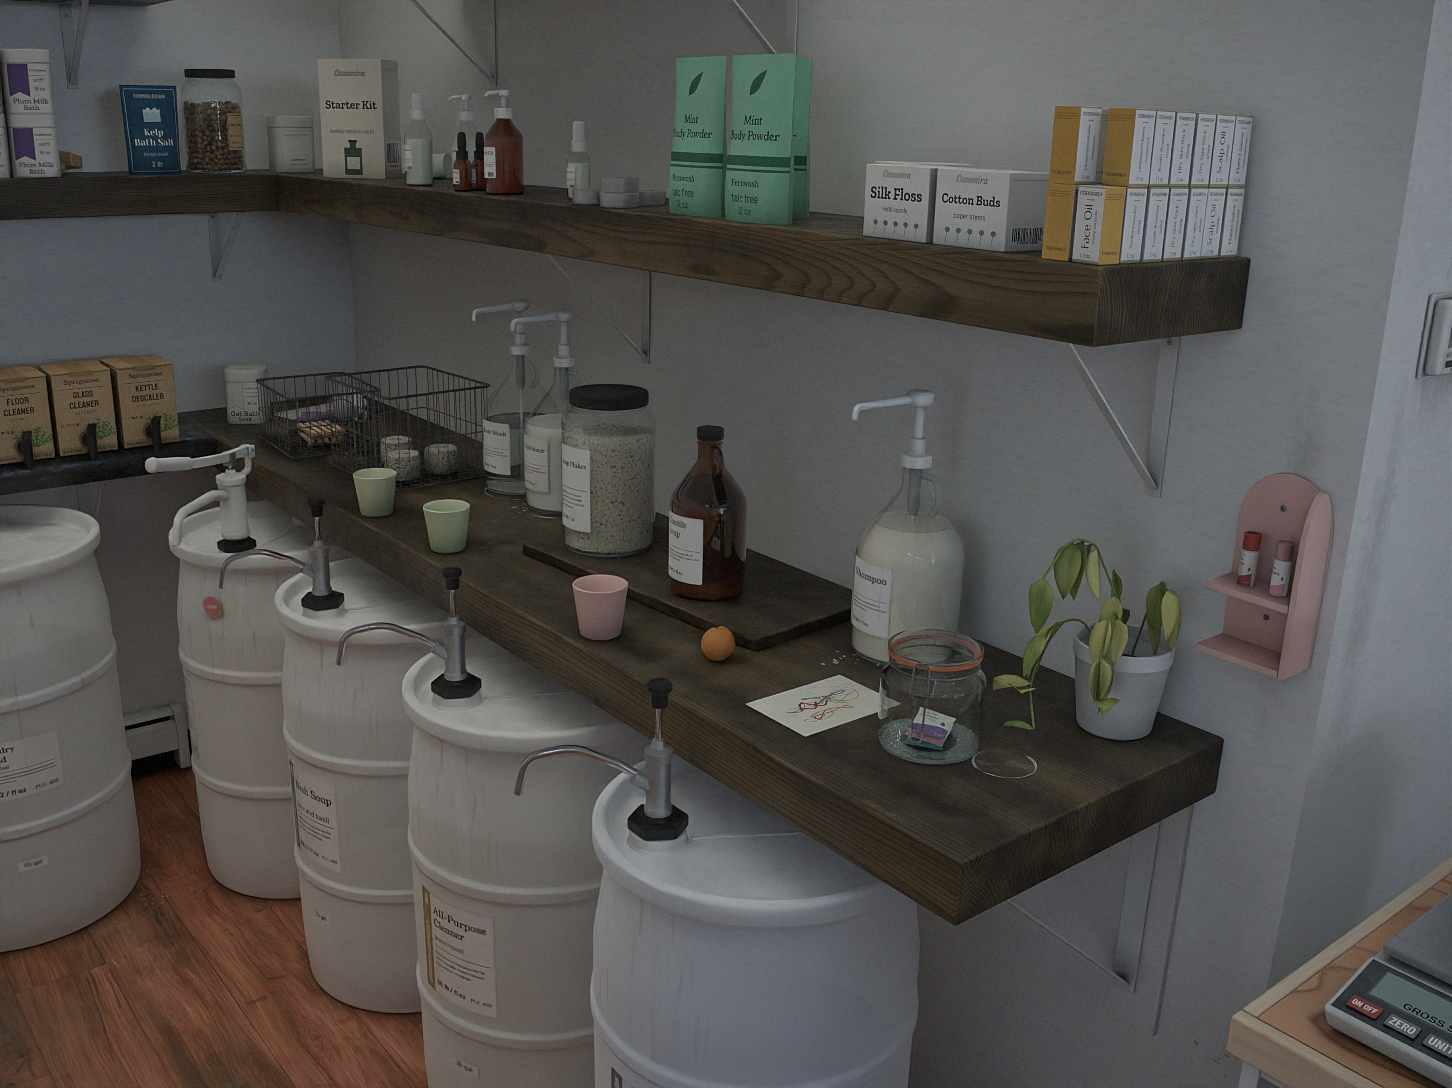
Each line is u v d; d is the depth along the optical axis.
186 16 3.287
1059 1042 2.107
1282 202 1.581
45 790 2.842
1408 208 1.476
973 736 1.747
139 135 3.063
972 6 1.891
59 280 3.262
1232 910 1.809
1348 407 1.562
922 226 1.660
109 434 3.102
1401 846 1.974
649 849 1.802
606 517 2.342
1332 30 1.495
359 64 2.975
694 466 2.147
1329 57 1.504
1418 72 1.429
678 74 2.056
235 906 3.108
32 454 2.965
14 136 2.880
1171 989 1.914
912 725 1.655
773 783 1.700
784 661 1.989
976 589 2.084
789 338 2.327
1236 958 1.817
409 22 3.220
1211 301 1.591
